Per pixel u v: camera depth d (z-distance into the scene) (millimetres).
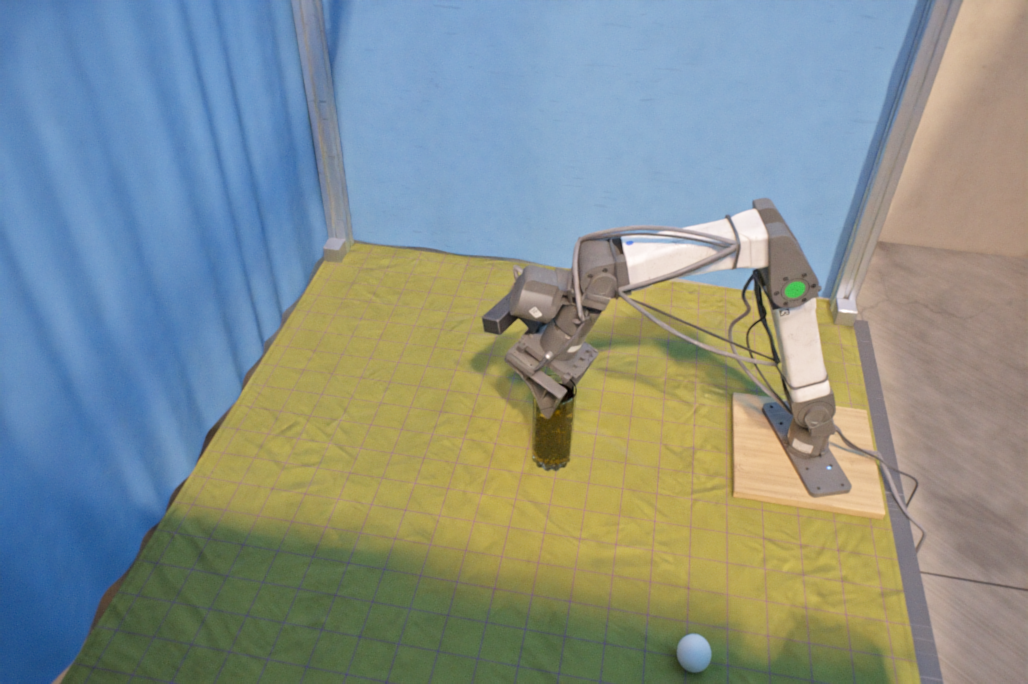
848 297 1643
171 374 1245
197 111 1223
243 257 1441
